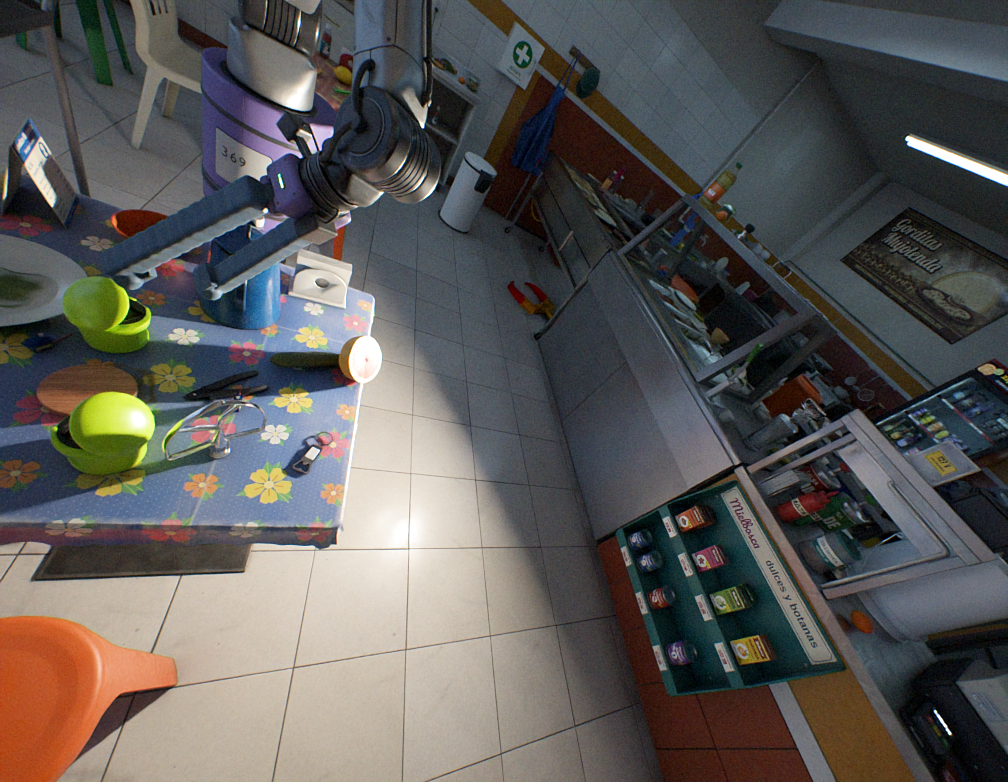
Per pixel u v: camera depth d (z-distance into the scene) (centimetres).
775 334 153.2
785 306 552.4
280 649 103.3
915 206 451.3
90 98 189.0
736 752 121.4
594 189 369.2
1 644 55.3
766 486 135.2
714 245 524.9
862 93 362.0
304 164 39.8
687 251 245.2
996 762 93.1
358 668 110.2
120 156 177.1
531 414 232.0
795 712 111.3
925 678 108.5
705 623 125.1
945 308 409.1
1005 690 95.4
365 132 35.2
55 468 49.0
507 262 357.0
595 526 196.6
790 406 293.6
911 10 239.7
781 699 114.8
